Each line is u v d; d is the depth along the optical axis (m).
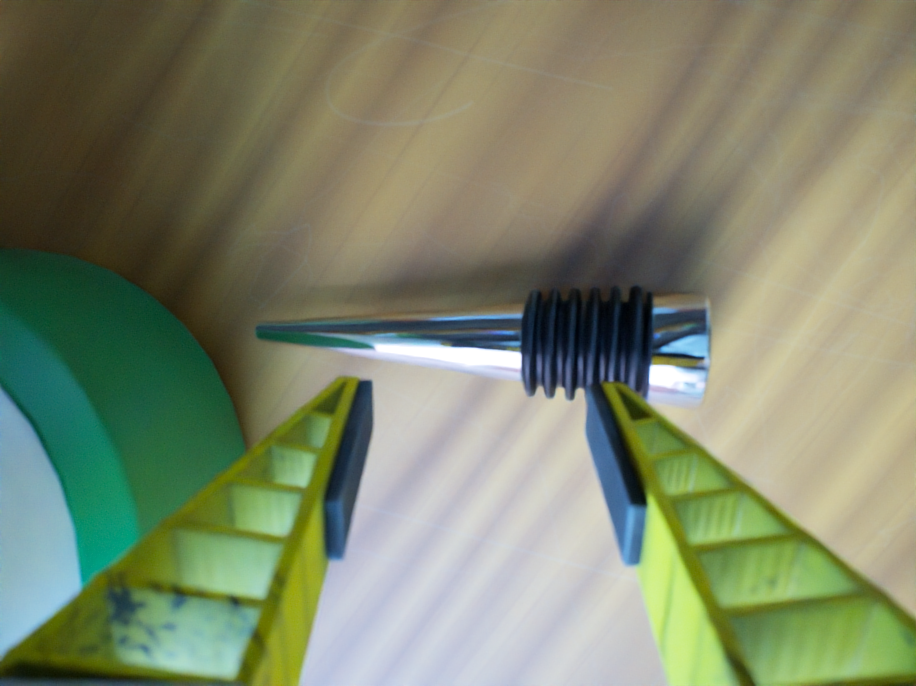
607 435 0.099
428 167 0.148
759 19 0.138
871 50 0.136
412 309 0.152
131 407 0.121
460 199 0.148
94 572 0.111
